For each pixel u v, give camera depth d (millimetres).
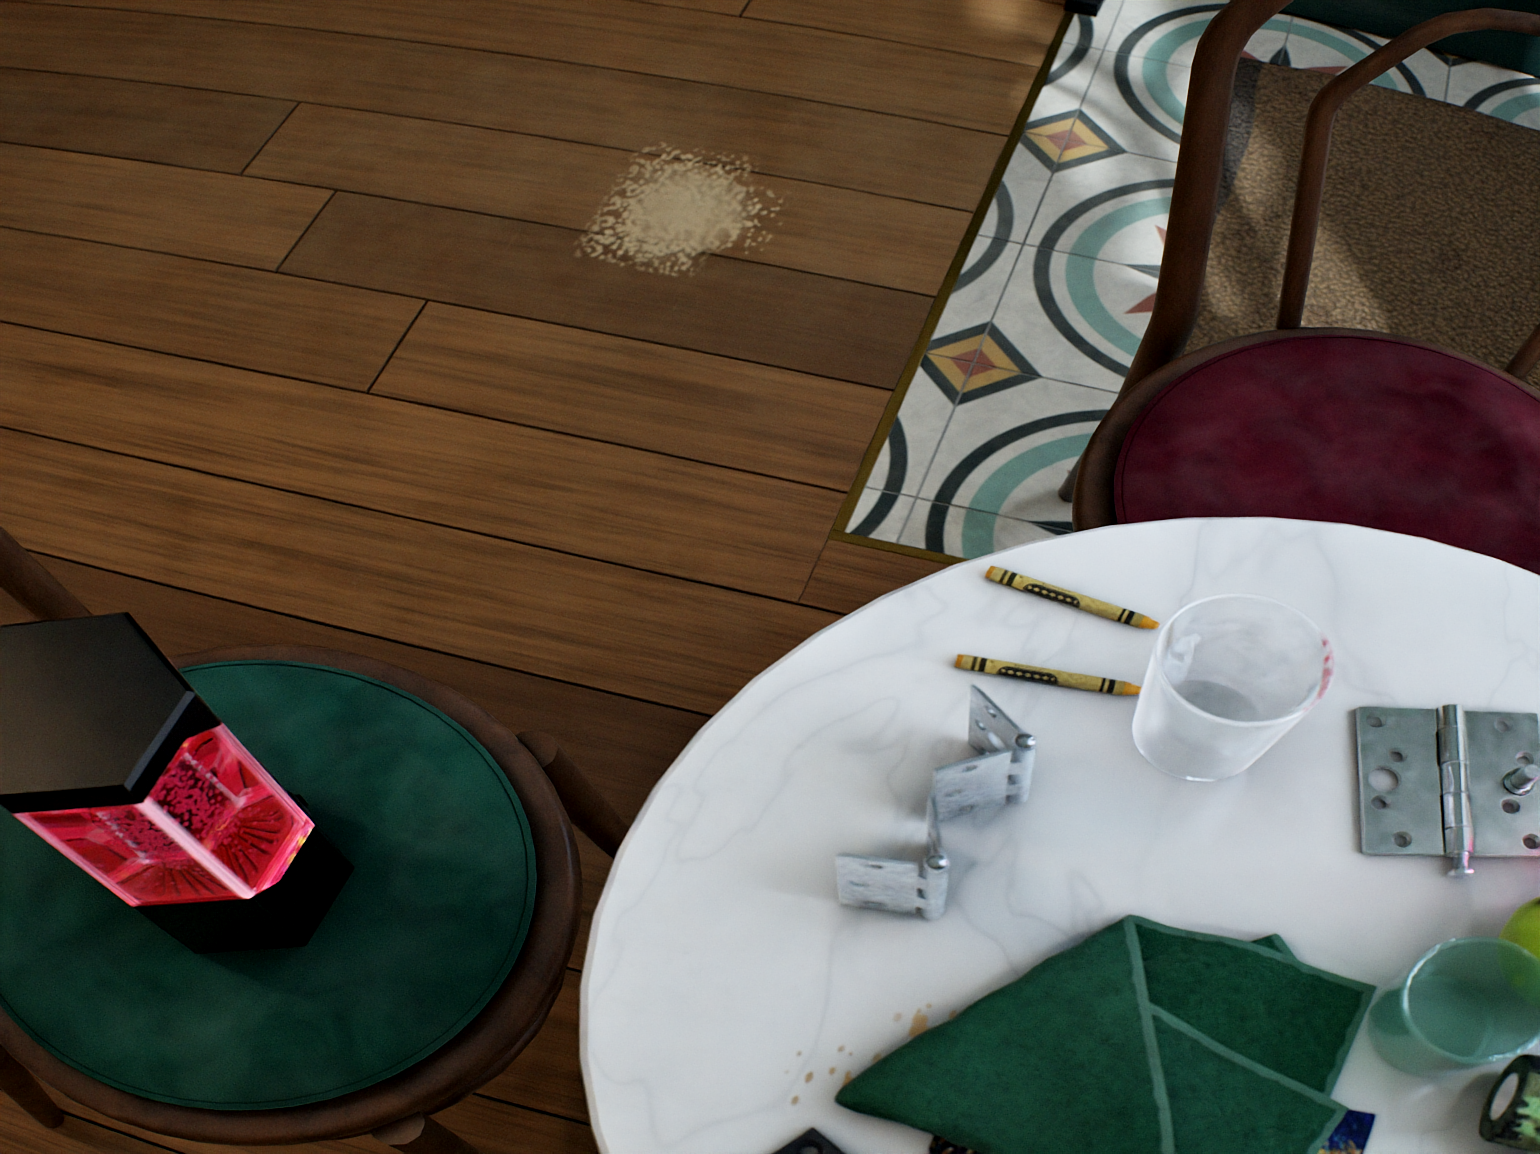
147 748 793
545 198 2004
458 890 1088
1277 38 2159
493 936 1079
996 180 2016
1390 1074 772
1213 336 1886
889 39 2146
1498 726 864
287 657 1200
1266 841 834
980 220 1983
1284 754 858
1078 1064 753
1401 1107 763
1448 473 1246
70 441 1836
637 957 806
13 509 1790
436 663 1697
